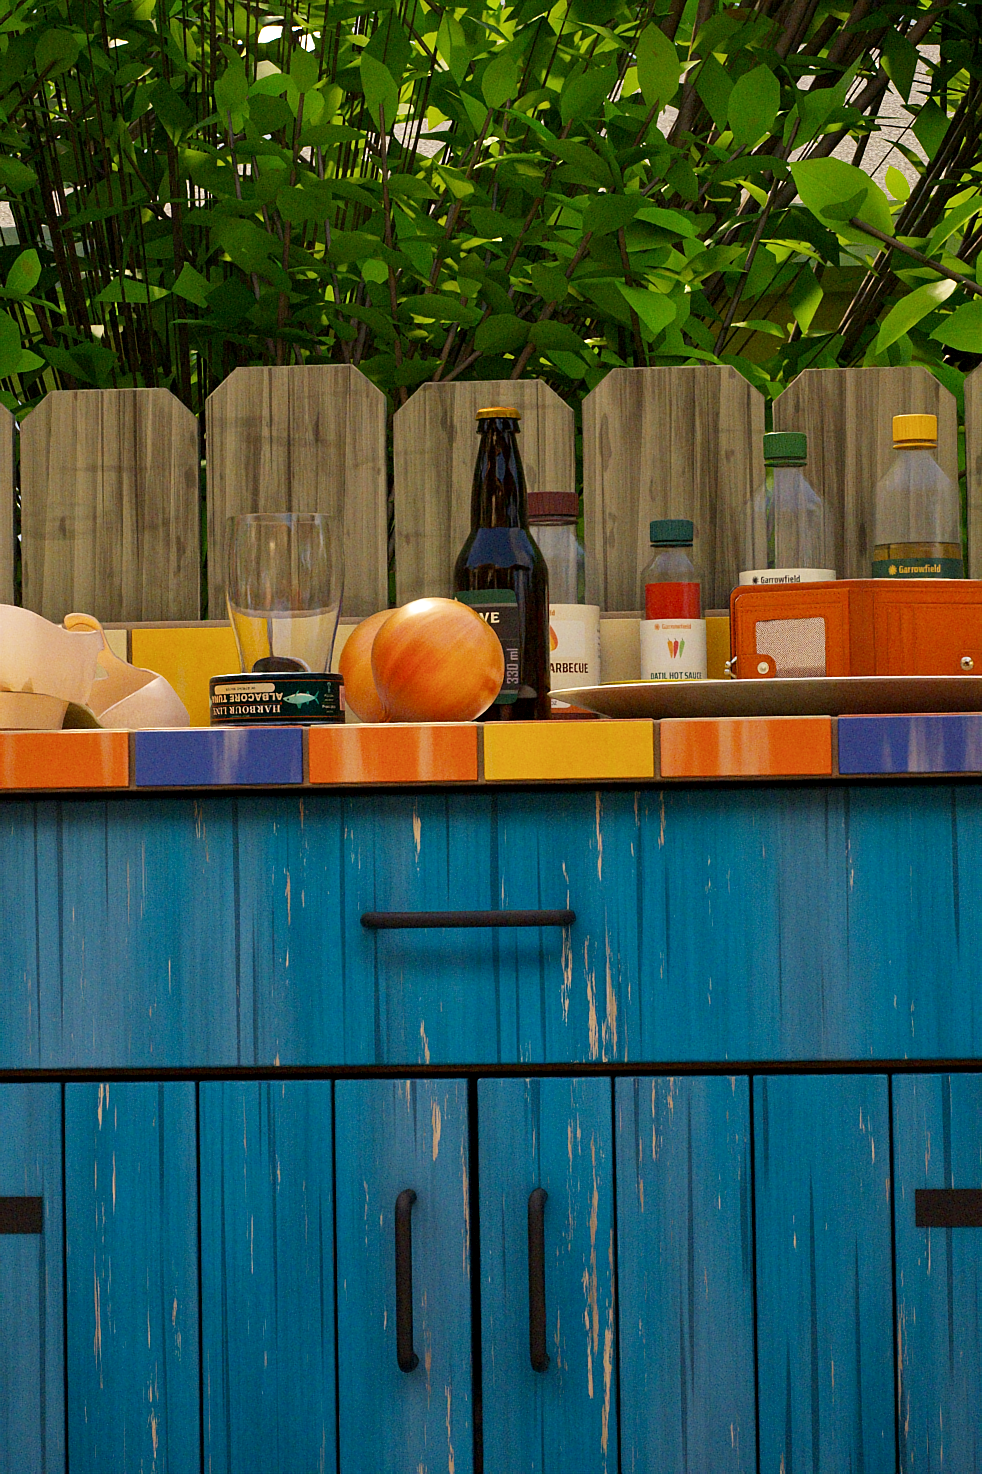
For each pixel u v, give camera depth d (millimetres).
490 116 5157
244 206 5454
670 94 5032
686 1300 2378
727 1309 2376
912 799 2378
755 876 2385
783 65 6009
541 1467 2382
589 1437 2380
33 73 5774
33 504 3050
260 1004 2409
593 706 2507
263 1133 2405
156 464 3042
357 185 5537
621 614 2976
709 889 2387
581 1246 2385
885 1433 2364
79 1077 2941
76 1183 2415
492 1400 2386
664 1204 2382
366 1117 2400
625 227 5331
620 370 3014
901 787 2379
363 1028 2402
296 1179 2403
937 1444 2361
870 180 4399
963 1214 2364
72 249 6220
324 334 6316
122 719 2544
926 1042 2371
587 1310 2383
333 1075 2950
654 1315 2380
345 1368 2395
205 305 6065
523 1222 2389
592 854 2394
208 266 6323
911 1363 2365
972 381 2988
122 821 2421
